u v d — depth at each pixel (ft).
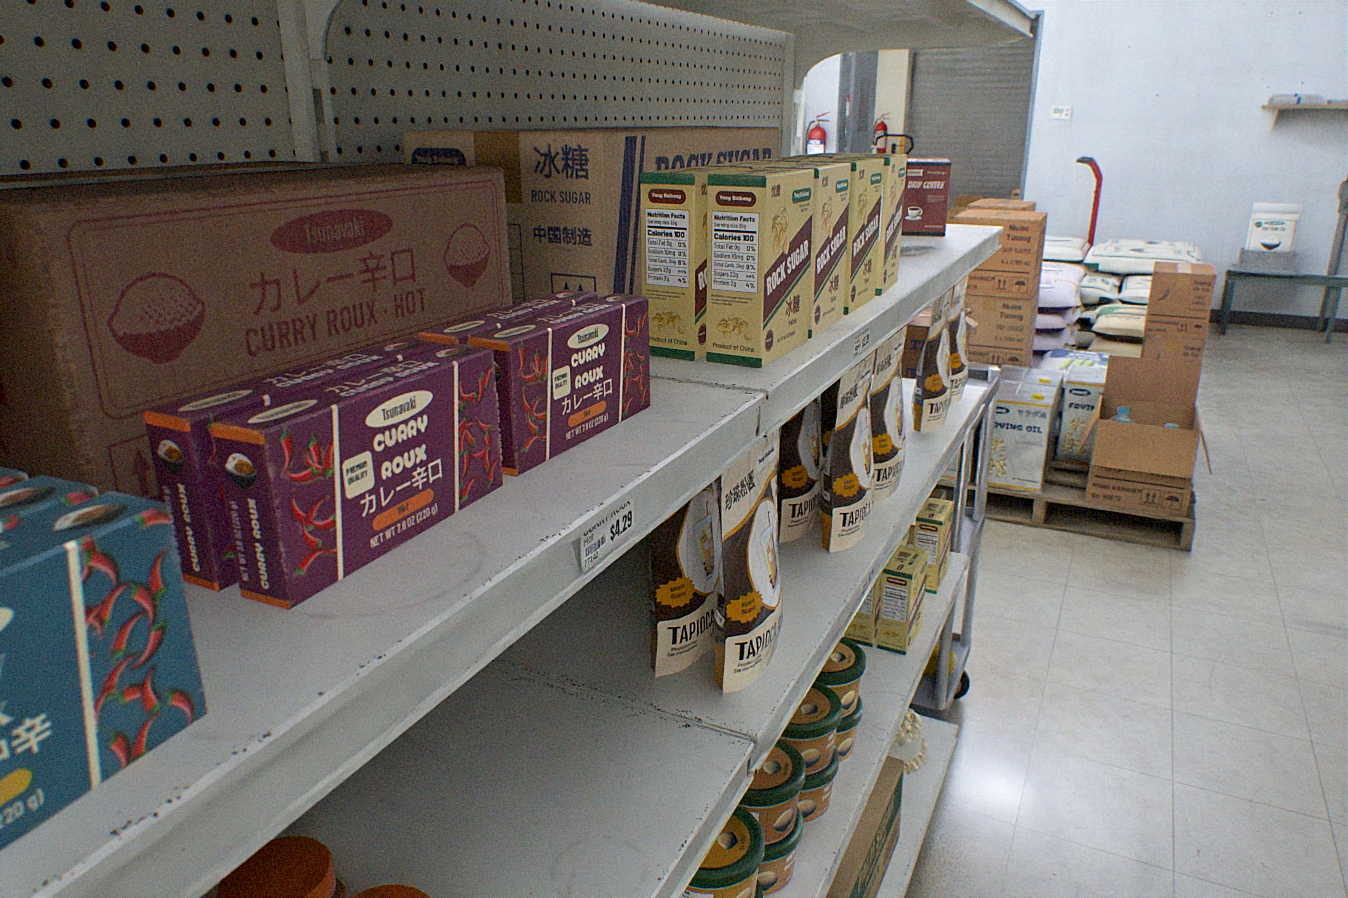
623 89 4.254
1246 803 6.912
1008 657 8.780
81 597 0.912
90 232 1.344
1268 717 7.898
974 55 36.900
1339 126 20.728
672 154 2.990
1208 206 22.225
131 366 1.427
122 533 0.944
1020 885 6.182
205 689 1.118
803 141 25.764
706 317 2.561
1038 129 23.305
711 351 2.580
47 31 2.050
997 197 37.903
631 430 2.034
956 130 37.901
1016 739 7.628
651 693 2.854
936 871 6.298
